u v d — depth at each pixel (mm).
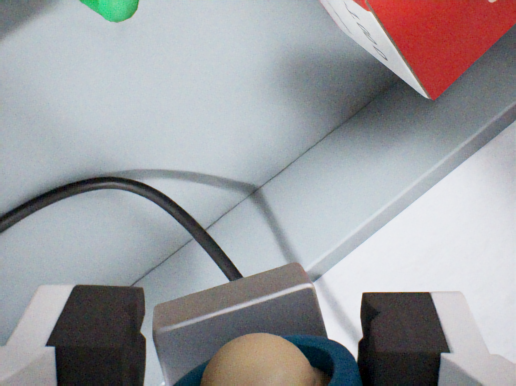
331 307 424
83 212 412
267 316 117
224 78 415
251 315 117
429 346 97
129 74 382
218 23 394
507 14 376
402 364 97
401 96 482
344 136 477
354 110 485
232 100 427
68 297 106
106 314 102
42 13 340
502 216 423
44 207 390
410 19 341
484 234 420
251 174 466
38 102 363
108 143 397
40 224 401
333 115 477
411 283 416
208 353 116
